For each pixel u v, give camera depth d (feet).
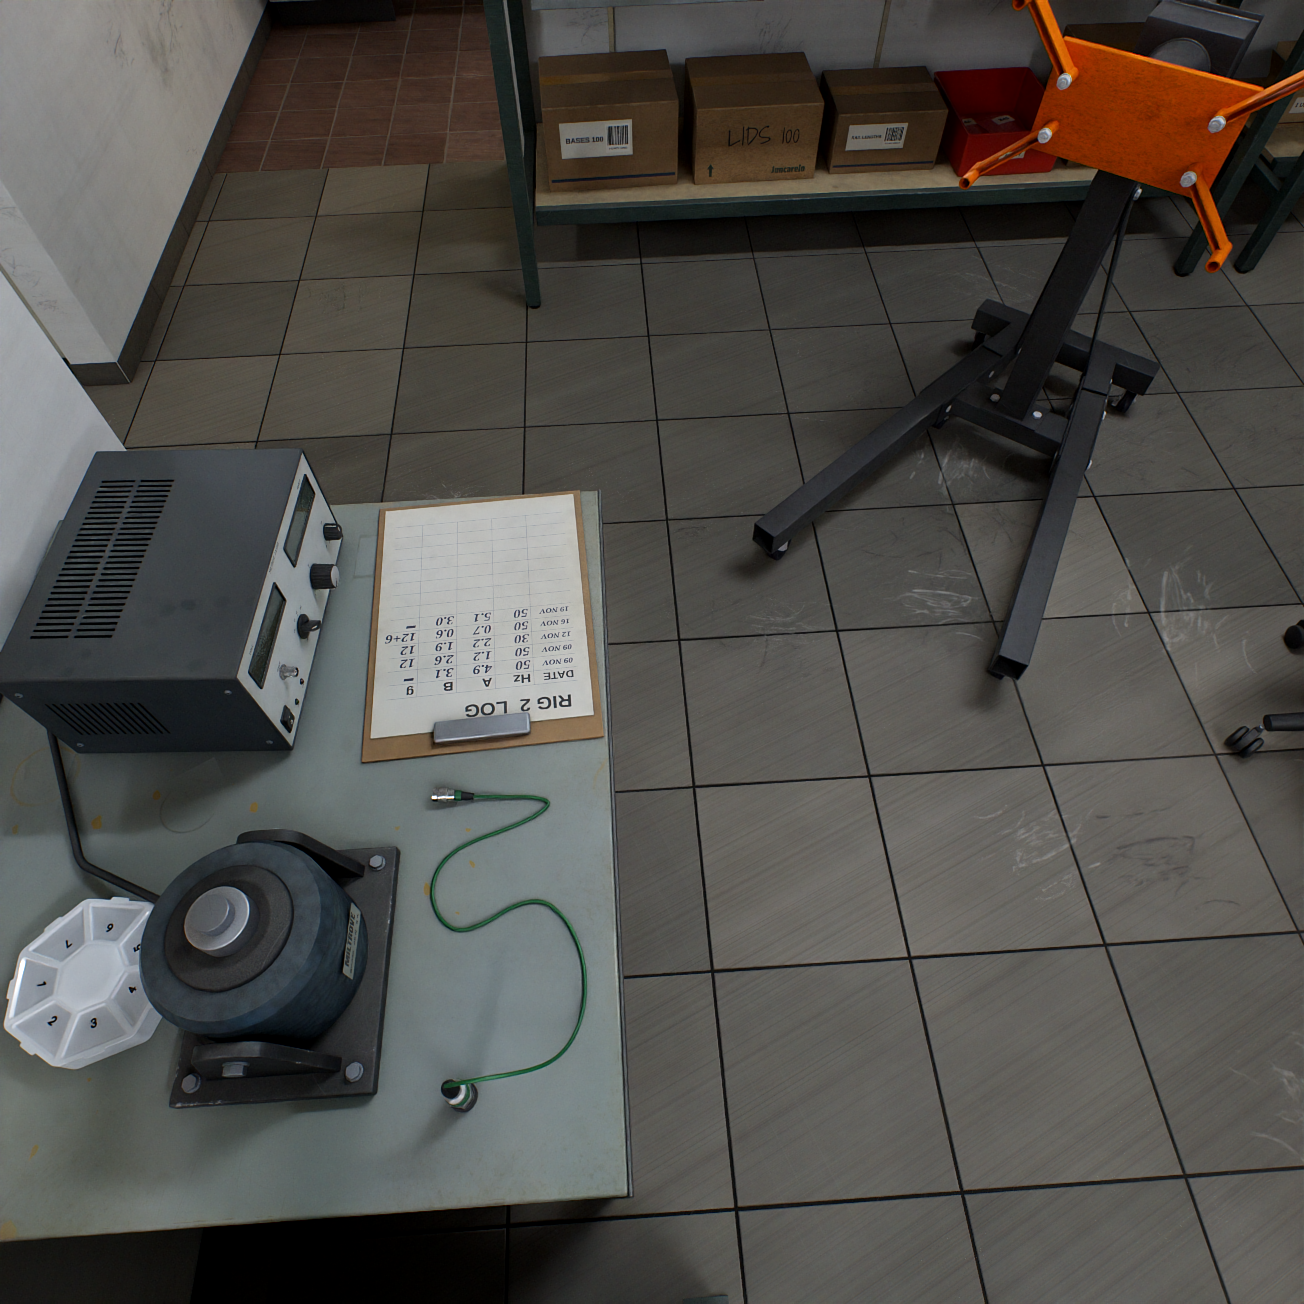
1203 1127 4.335
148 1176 2.030
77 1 7.095
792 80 7.676
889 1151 4.297
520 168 6.945
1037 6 4.364
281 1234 4.141
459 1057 2.162
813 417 7.195
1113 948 4.817
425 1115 2.092
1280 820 5.214
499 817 2.510
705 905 4.985
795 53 7.970
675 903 4.987
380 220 8.884
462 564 3.009
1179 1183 4.207
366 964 2.188
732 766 5.457
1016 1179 4.224
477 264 8.440
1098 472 6.807
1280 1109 4.374
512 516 3.129
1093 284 8.135
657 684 5.796
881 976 4.754
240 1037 1.896
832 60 8.508
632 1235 4.121
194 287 8.297
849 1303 3.968
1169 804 5.279
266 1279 4.048
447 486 6.817
